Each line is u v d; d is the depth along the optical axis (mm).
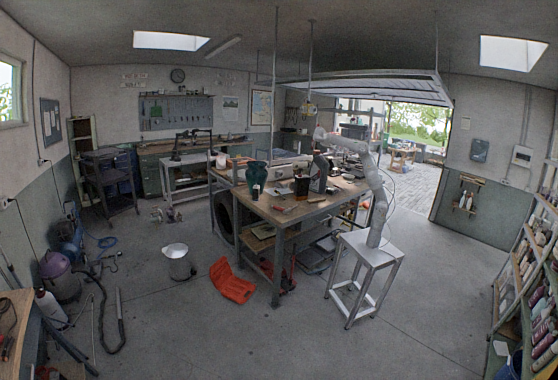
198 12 1535
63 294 1058
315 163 1675
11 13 492
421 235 2606
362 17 1478
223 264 1804
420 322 1271
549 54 617
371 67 3191
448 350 940
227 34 2181
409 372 879
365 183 2050
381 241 1357
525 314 566
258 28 2006
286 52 2935
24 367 209
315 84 2956
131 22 1481
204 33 2098
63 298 1057
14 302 368
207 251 2241
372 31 1735
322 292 1736
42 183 1448
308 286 1814
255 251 1657
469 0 710
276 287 1484
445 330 1122
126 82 3067
